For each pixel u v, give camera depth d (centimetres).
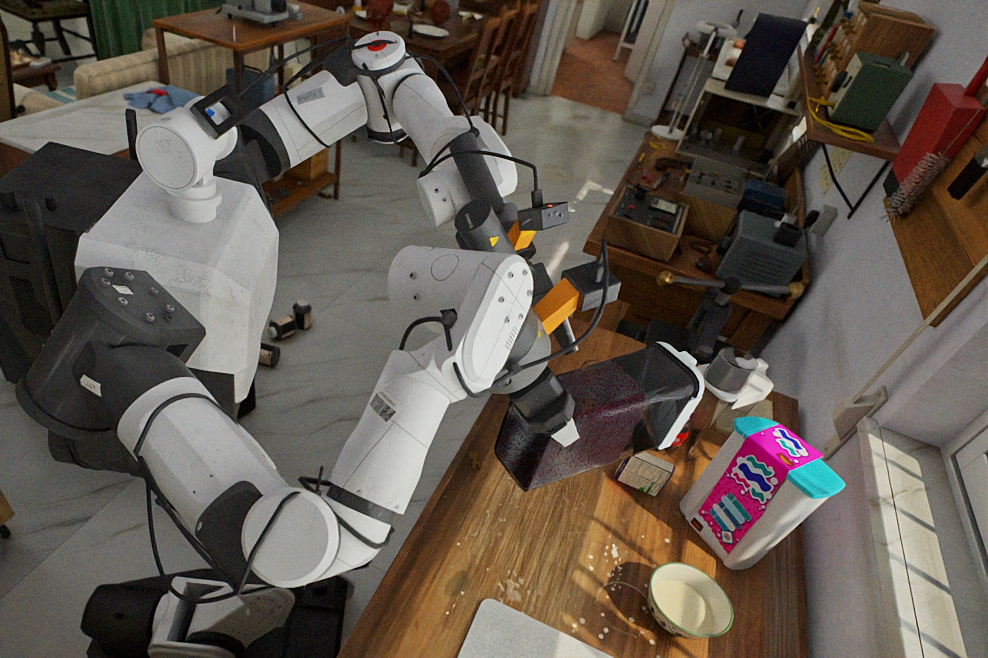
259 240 73.5
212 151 62.0
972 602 81.0
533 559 99.5
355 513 47.3
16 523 190.2
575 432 68.0
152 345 54.4
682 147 260.4
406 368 48.6
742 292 181.6
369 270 327.1
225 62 306.9
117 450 91.2
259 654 154.3
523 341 54.3
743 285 154.7
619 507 110.2
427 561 96.3
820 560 106.3
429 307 51.6
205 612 141.0
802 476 89.6
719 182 212.0
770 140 259.9
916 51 165.4
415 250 52.8
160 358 53.1
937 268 107.1
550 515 106.6
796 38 230.2
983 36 135.1
